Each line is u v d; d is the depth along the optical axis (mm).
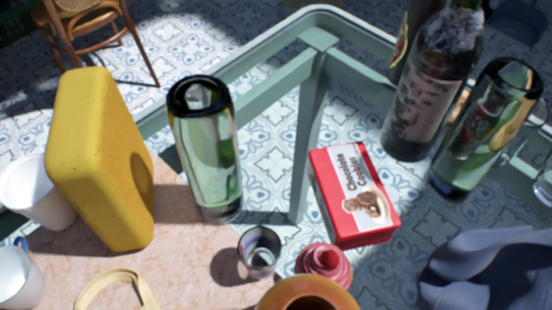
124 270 445
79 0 1300
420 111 454
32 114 1661
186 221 491
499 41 1927
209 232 482
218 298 434
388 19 2030
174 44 1926
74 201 352
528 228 474
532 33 1971
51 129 336
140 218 423
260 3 2129
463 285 436
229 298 434
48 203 421
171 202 508
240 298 434
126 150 411
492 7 2112
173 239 477
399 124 491
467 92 584
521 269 407
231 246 470
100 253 467
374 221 435
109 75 393
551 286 370
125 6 1465
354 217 438
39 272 413
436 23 390
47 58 1884
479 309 411
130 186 405
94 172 327
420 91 434
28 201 467
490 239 469
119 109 409
